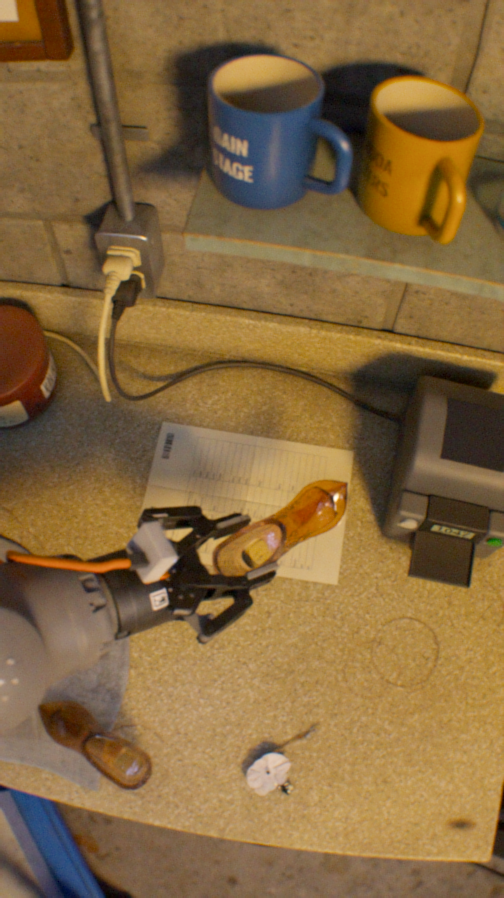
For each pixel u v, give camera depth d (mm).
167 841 1389
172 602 583
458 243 495
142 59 518
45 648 467
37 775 667
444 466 691
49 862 1176
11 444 841
